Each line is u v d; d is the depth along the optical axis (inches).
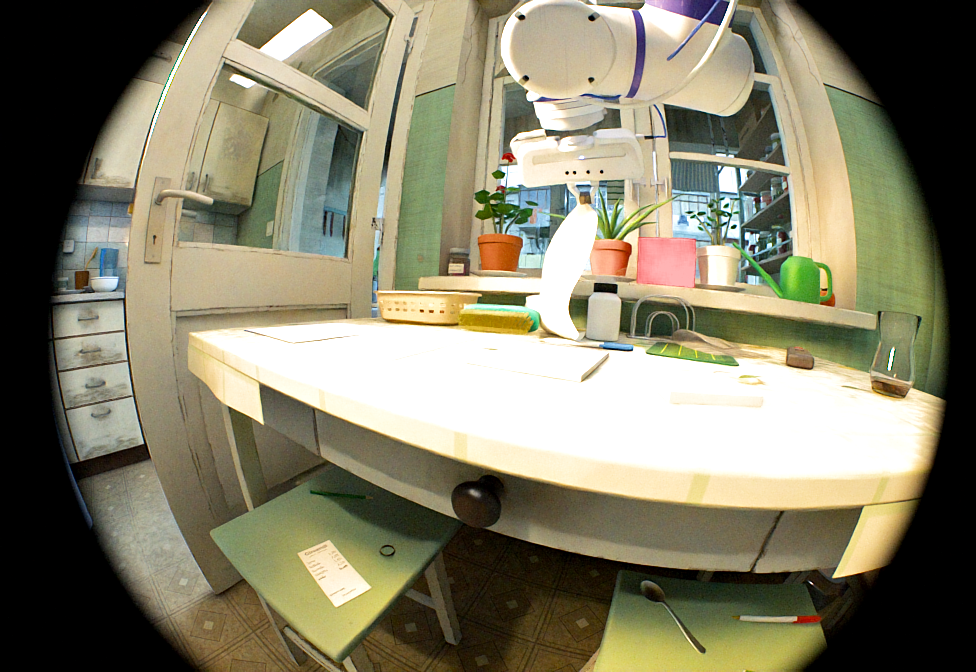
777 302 20.40
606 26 6.25
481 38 37.50
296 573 11.16
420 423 5.94
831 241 22.46
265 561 11.15
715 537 5.48
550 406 6.78
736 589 10.15
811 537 4.30
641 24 6.25
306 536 14.13
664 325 28.37
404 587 12.18
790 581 14.54
